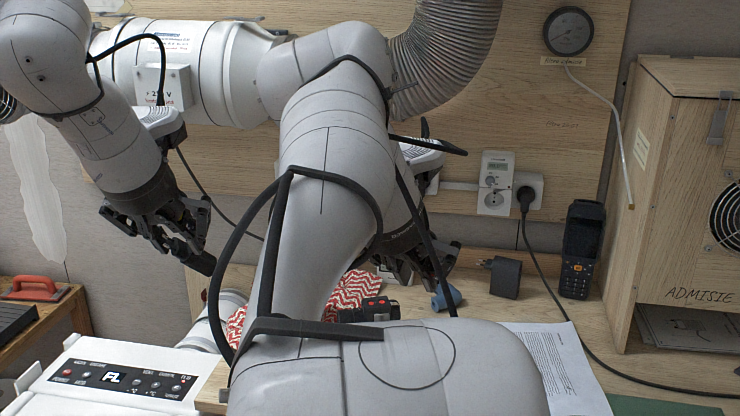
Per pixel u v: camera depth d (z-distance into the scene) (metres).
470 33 0.997
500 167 1.188
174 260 1.583
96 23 1.185
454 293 1.230
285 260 0.252
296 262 0.256
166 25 1.132
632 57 1.159
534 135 1.240
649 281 1.037
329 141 0.324
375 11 1.200
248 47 1.089
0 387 1.806
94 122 0.551
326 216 0.286
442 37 1.002
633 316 1.217
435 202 1.346
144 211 0.657
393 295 1.285
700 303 1.035
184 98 1.078
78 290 1.655
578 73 1.173
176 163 1.437
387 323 0.216
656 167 0.958
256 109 1.126
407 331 0.207
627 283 1.075
